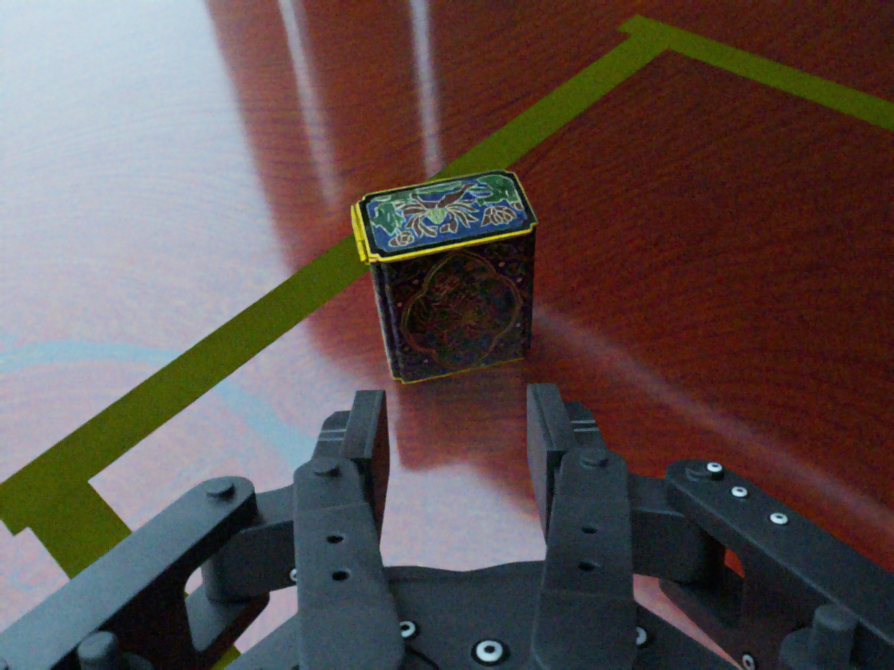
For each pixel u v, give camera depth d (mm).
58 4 606
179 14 584
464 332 327
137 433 334
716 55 509
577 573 102
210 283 393
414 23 556
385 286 300
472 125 471
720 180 426
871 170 425
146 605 111
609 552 106
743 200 414
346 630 89
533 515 301
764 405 328
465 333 327
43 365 363
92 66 540
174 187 446
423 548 294
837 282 372
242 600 137
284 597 284
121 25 578
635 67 503
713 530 125
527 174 437
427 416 333
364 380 348
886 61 495
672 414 328
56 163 467
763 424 322
